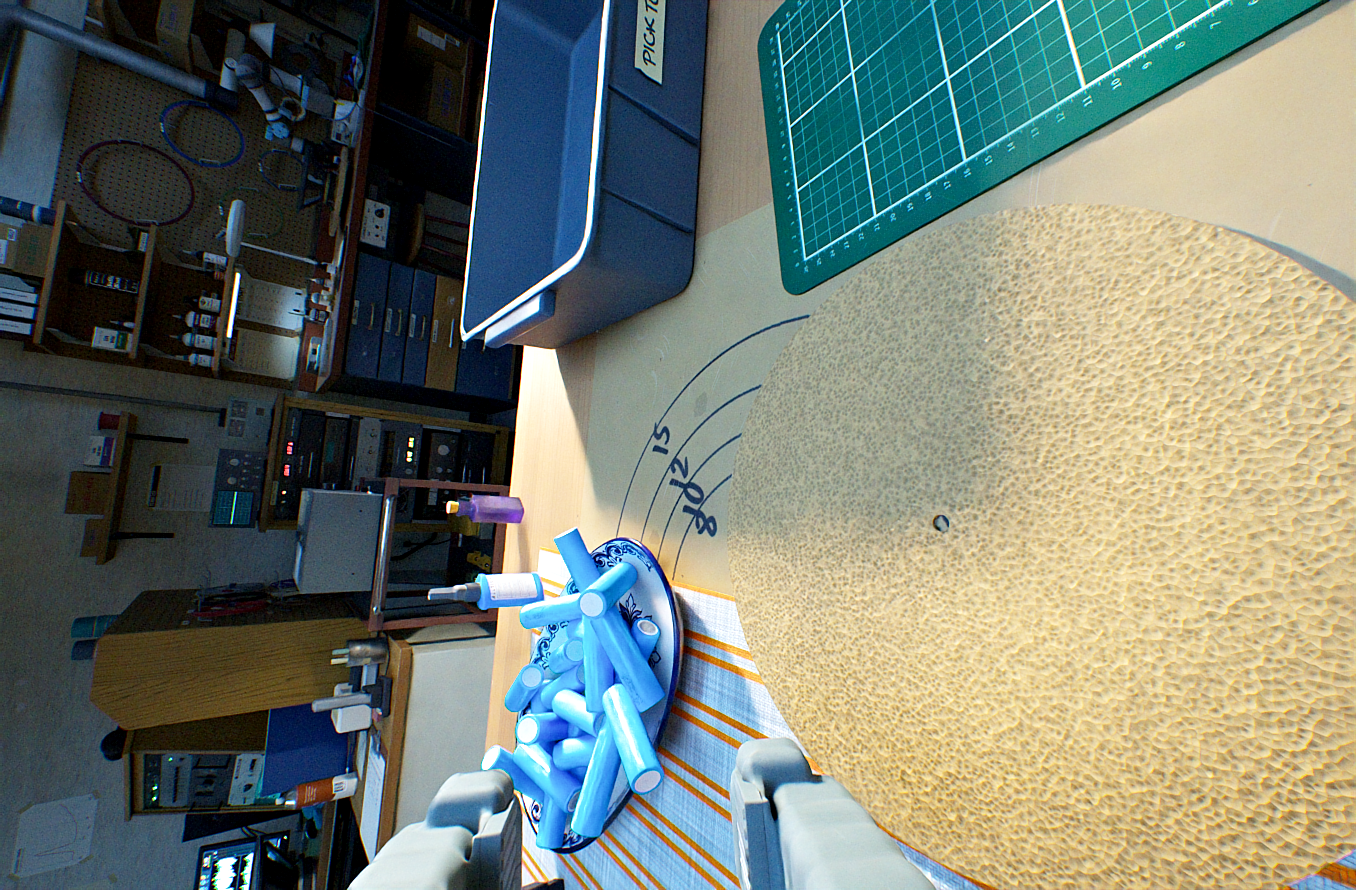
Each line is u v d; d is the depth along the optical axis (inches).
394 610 80.72
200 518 101.88
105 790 93.09
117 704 58.39
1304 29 7.16
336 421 97.49
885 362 11.28
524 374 27.32
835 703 11.21
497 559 68.97
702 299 16.60
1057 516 8.58
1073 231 8.87
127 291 90.38
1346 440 6.38
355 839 111.50
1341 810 6.09
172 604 72.96
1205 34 7.87
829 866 4.96
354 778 68.88
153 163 98.79
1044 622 8.52
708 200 16.94
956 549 9.72
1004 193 9.93
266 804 93.16
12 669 87.15
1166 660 7.37
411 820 60.08
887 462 10.99
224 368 103.98
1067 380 8.68
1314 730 6.31
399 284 100.06
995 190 10.06
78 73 93.28
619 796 15.63
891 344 11.22
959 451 9.89
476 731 64.76
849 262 12.34
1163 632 7.42
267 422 91.68
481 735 65.11
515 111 24.60
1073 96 9.13
